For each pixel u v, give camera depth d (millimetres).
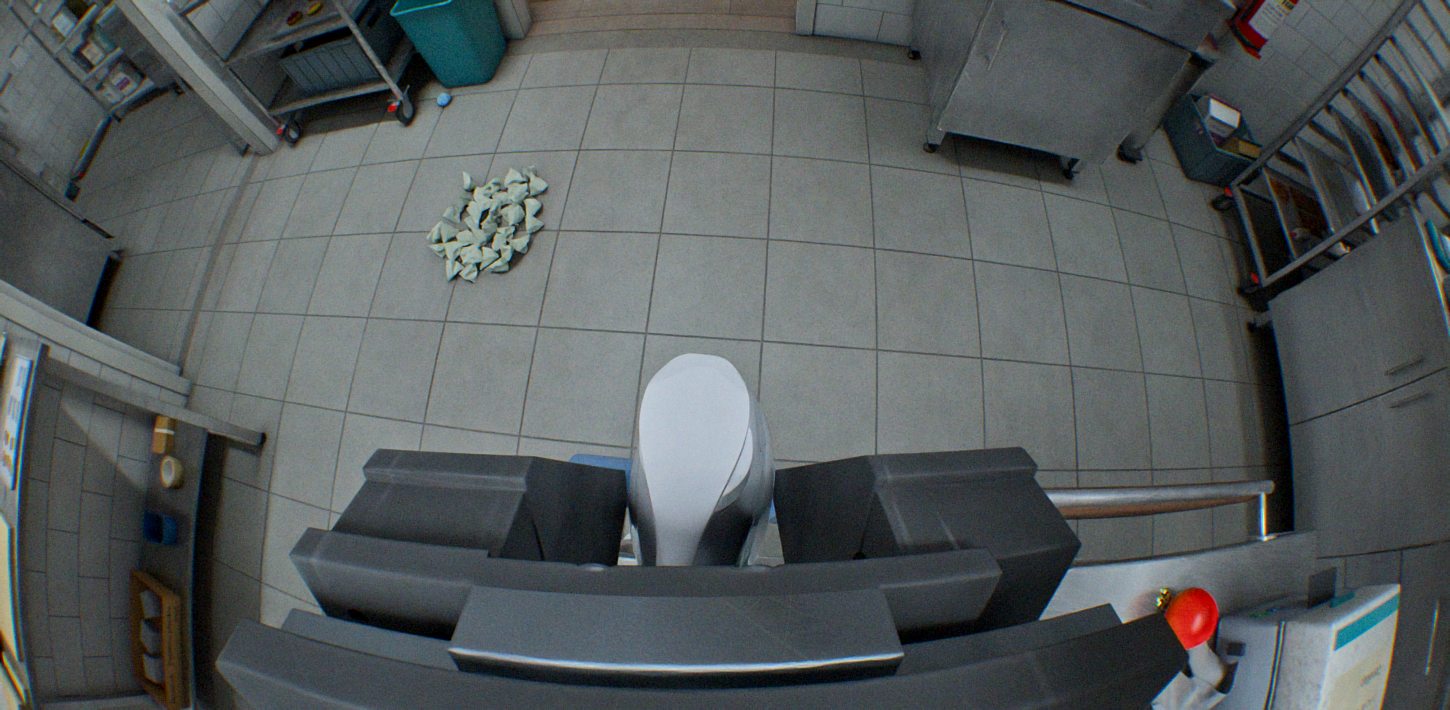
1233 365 1314
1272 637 253
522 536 63
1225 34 1126
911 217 1480
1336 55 856
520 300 1436
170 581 1035
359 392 1373
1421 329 520
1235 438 1241
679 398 101
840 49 1696
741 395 102
